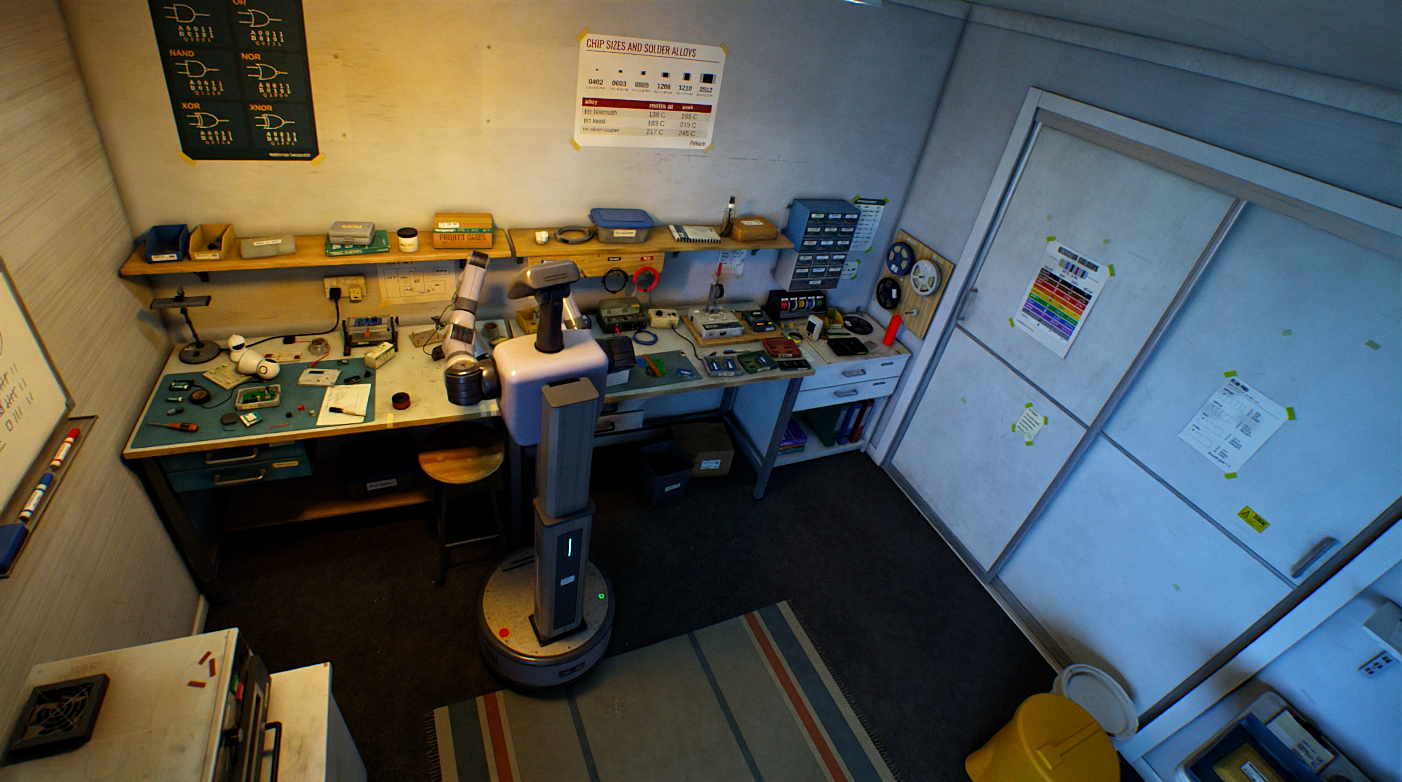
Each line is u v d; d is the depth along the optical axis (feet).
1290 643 5.418
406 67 6.269
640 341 8.510
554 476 5.222
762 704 7.155
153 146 5.712
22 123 4.279
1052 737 5.961
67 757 2.971
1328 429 5.262
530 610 6.912
